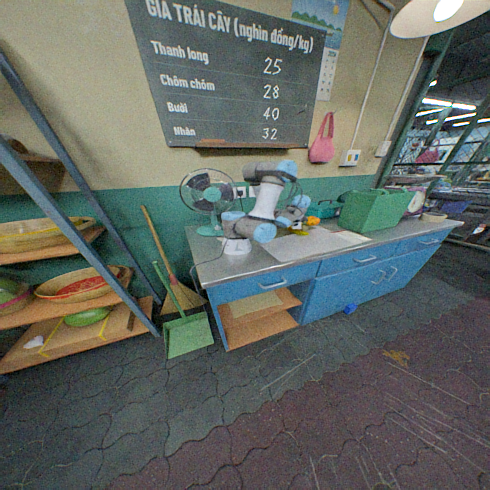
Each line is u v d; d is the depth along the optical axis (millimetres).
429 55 978
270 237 553
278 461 598
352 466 584
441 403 729
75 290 838
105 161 755
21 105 591
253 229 521
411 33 658
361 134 1124
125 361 928
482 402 728
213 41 646
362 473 570
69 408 749
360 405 731
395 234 820
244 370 870
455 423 672
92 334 914
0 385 838
